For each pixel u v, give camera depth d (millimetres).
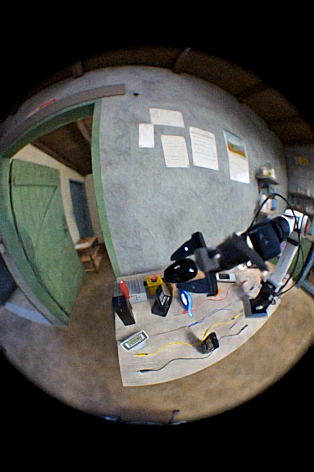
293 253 165
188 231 695
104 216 549
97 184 485
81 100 216
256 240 139
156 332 323
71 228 1877
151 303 469
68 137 856
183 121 433
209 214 691
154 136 452
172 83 256
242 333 219
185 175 568
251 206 779
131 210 573
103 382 264
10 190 399
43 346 367
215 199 663
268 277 258
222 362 396
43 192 895
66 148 1093
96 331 865
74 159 1567
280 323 401
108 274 1947
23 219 591
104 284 1685
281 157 705
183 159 531
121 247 629
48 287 811
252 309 286
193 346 241
